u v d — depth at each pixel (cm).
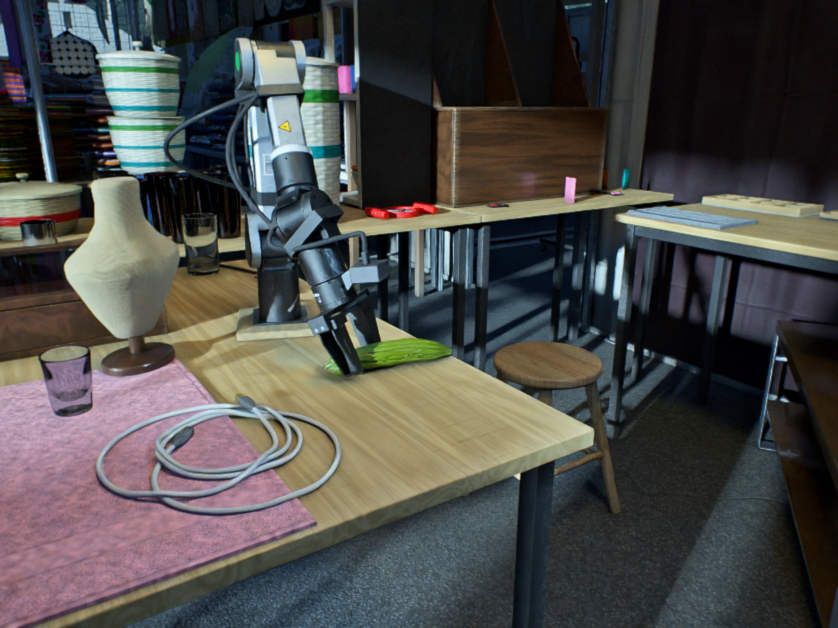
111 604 51.0
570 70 261.2
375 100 209.7
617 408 229.7
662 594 159.9
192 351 102.3
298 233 88.7
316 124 178.1
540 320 360.0
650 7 281.1
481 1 242.2
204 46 685.9
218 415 79.9
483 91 252.5
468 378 92.7
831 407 156.0
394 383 91.0
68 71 280.9
